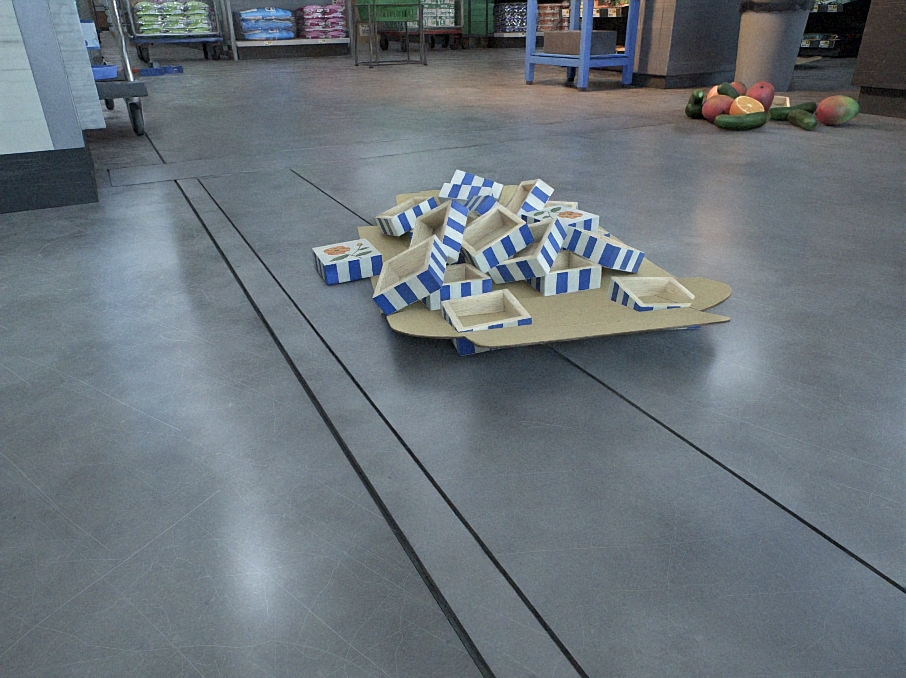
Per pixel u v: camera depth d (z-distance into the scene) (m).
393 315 0.753
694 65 3.033
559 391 0.628
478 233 0.889
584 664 0.365
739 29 3.074
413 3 4.552
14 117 1.196
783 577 0.418
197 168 1.595
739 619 0.390
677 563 0.430
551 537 0.454
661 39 2.953
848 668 0.360
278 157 1.704
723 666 0.362
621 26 4.228
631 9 2.949
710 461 0.527
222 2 5.821
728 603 0.401
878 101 2.185
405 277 0.825
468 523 0.468
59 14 1.304
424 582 0.427
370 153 1.733
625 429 0.569
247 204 1.279
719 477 0.509
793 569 0.424
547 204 1.105
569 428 0.572
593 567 0.429
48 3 1.289
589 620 0.391
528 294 0.836
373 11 4.402
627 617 0.393
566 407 0.603
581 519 0.469
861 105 2.236
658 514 0.473
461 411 0.600
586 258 0.869
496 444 0.553
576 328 0.649
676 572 0.424
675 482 0.504
